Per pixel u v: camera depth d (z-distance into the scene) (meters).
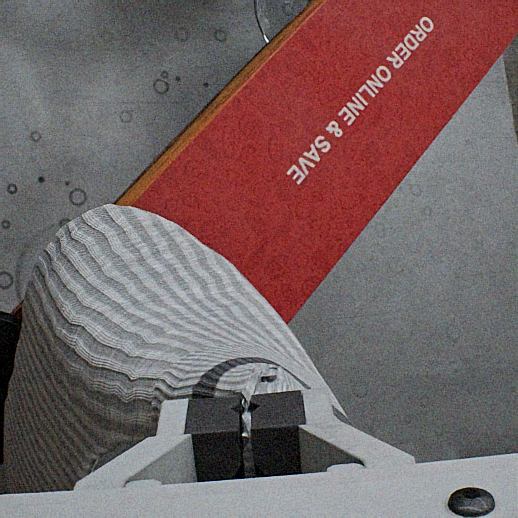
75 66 0.503
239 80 0.385
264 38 0.550
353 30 0.322
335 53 0.317
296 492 0.121
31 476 0.321
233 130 0.298
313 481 0.124
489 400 0.573
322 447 0.153
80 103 0.501
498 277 0.590
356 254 0.552
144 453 0.152
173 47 0.527
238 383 0.181
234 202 0.295
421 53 0.331
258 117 0.303
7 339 0.391
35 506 0.122
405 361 0.554
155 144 0.514
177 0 0.532
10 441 0.357
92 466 0.252
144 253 0.270
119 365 0.227
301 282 0.300
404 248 0.566
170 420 0.165
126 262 0.266
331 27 0.318
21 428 0.329
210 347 0.214
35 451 0.309
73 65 0.502
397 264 0.562
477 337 0.577
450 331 0.570
